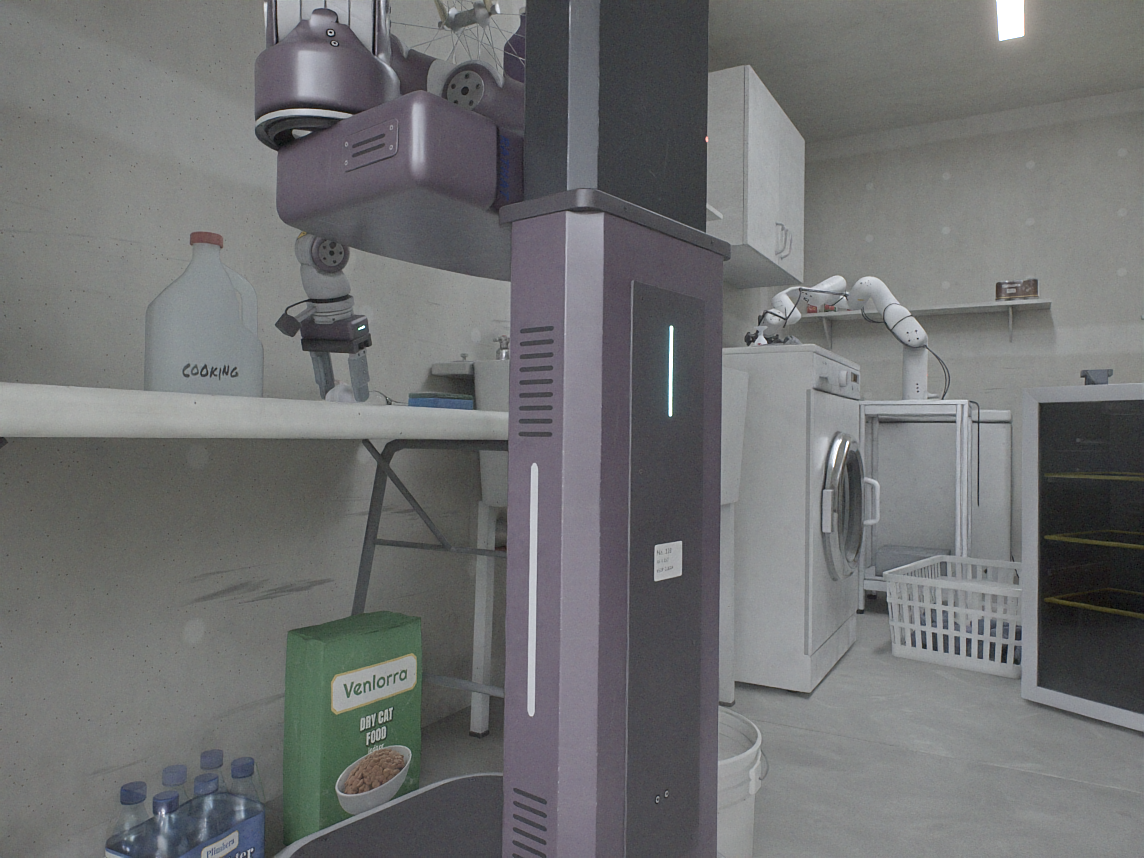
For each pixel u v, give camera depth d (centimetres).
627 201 71.5
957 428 312.1
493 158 69.8
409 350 189.4
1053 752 184.2
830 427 240.0
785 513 224.0
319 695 133.2
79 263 123.4
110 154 127.5
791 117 449.0
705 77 82.0
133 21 130.7
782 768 173.1
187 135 139.1
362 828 93.5
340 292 119.5
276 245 155.7
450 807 99.1
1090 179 415.9
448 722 198.0
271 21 71.7
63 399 61.7
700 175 81.2
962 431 311.9
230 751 147.2
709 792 79.8
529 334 68.5
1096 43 361.3
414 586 191.3
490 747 182.5
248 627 150.5
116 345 128.4
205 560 142.5
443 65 109.8
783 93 418.0
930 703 217.5
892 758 179.4
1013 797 160.5
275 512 155.8
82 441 123.9
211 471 143.5
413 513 190.9
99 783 126.4
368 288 177.6
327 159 71.3
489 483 188.3
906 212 459.2
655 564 71.9
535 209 68.1
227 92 146.1
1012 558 417.8
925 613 257.6
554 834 65.6
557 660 65.7
